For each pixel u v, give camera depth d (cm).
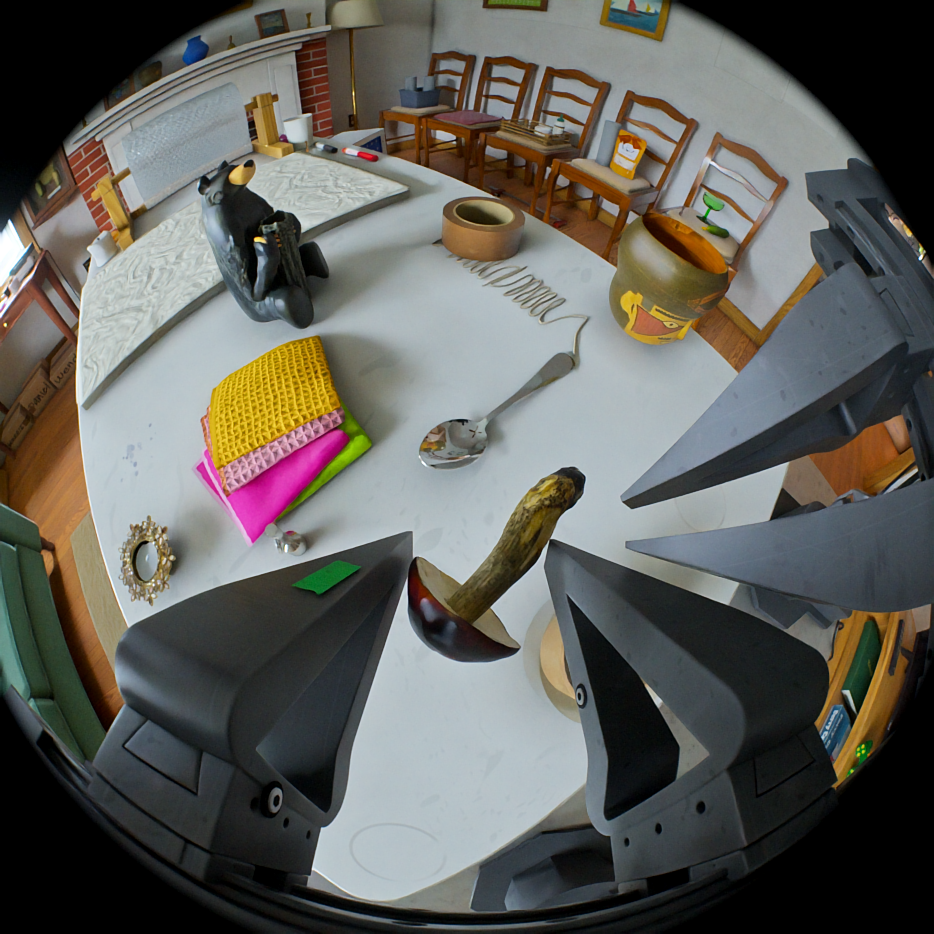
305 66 92.9
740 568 5.0
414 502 30.0
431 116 162.5
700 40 41.4
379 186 48.0
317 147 64.6
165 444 30.4
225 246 25.8
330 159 54.9
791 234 94.1
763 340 146.3
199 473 29.3
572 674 7.3
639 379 36.8
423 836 18.4
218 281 37.6
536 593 27.6
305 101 116.1
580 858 20.7
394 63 137.8
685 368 38.4
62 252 84.3
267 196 47.8
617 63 86.3
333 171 51.6
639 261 28.1
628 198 116.6
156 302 36.2
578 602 7.5
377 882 15.3
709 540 5.8
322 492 29.8
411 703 23.6
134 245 44.7
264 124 53.8
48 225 61.1
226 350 35.4
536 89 132.1
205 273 38.3
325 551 27.8
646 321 33.1
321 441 29.8
